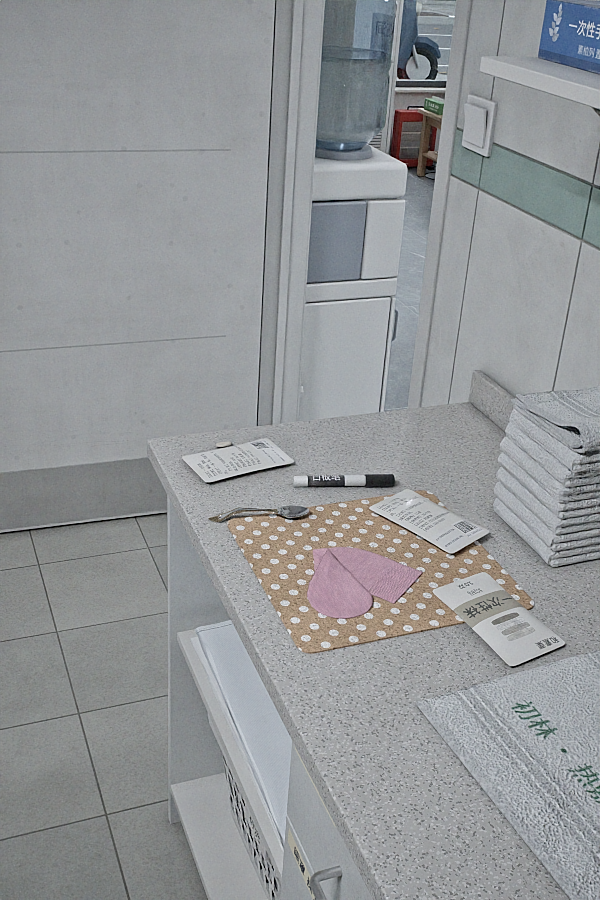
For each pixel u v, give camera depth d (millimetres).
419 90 7159
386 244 3044
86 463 2838
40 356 2650
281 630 1200
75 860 1912
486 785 998
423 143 6946
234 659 1672
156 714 2268
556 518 1326
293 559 1327
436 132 7191
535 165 1560
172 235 2614
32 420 2726
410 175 7092
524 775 1013
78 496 2878
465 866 917
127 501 2938
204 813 1897
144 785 2084
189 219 2609
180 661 1818
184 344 2768
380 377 3259
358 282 3072
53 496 2852
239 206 2637
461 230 1788
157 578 2720
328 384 3200
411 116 7066
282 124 2630
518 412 1381
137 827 1989
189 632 1785
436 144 7454
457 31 1710
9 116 2354
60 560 2766
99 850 1936
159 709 2282
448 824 958
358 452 1605
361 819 957
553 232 1537
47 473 2812
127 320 2682
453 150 1781
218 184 2591
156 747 2180
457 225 1799
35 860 1907
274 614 1226
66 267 2563
